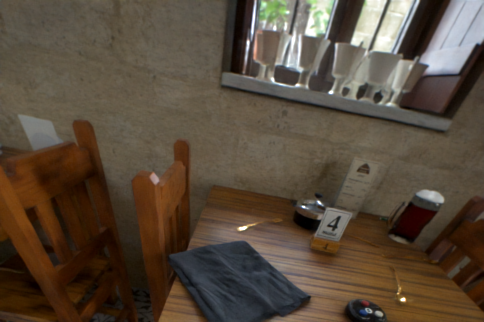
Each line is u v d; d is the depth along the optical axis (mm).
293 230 762
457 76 680
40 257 579
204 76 744
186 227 854
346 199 880
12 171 494
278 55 755
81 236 739
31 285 842
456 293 634
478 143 811
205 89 766
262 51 834
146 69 744
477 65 708
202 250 556
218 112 806
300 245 696
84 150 676
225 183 969
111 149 913
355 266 656
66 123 864
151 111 819
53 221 620
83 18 676
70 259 710
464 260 1135
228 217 759
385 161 869
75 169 656
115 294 1416
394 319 517
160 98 791
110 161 944
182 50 707
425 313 550
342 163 884
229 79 730
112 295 1379
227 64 839
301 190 965
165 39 693
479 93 723
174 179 600
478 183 897
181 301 459
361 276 624
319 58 718
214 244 628
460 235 756
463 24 696
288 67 1005
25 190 523
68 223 677
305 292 538
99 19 675
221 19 659
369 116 809
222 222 727
